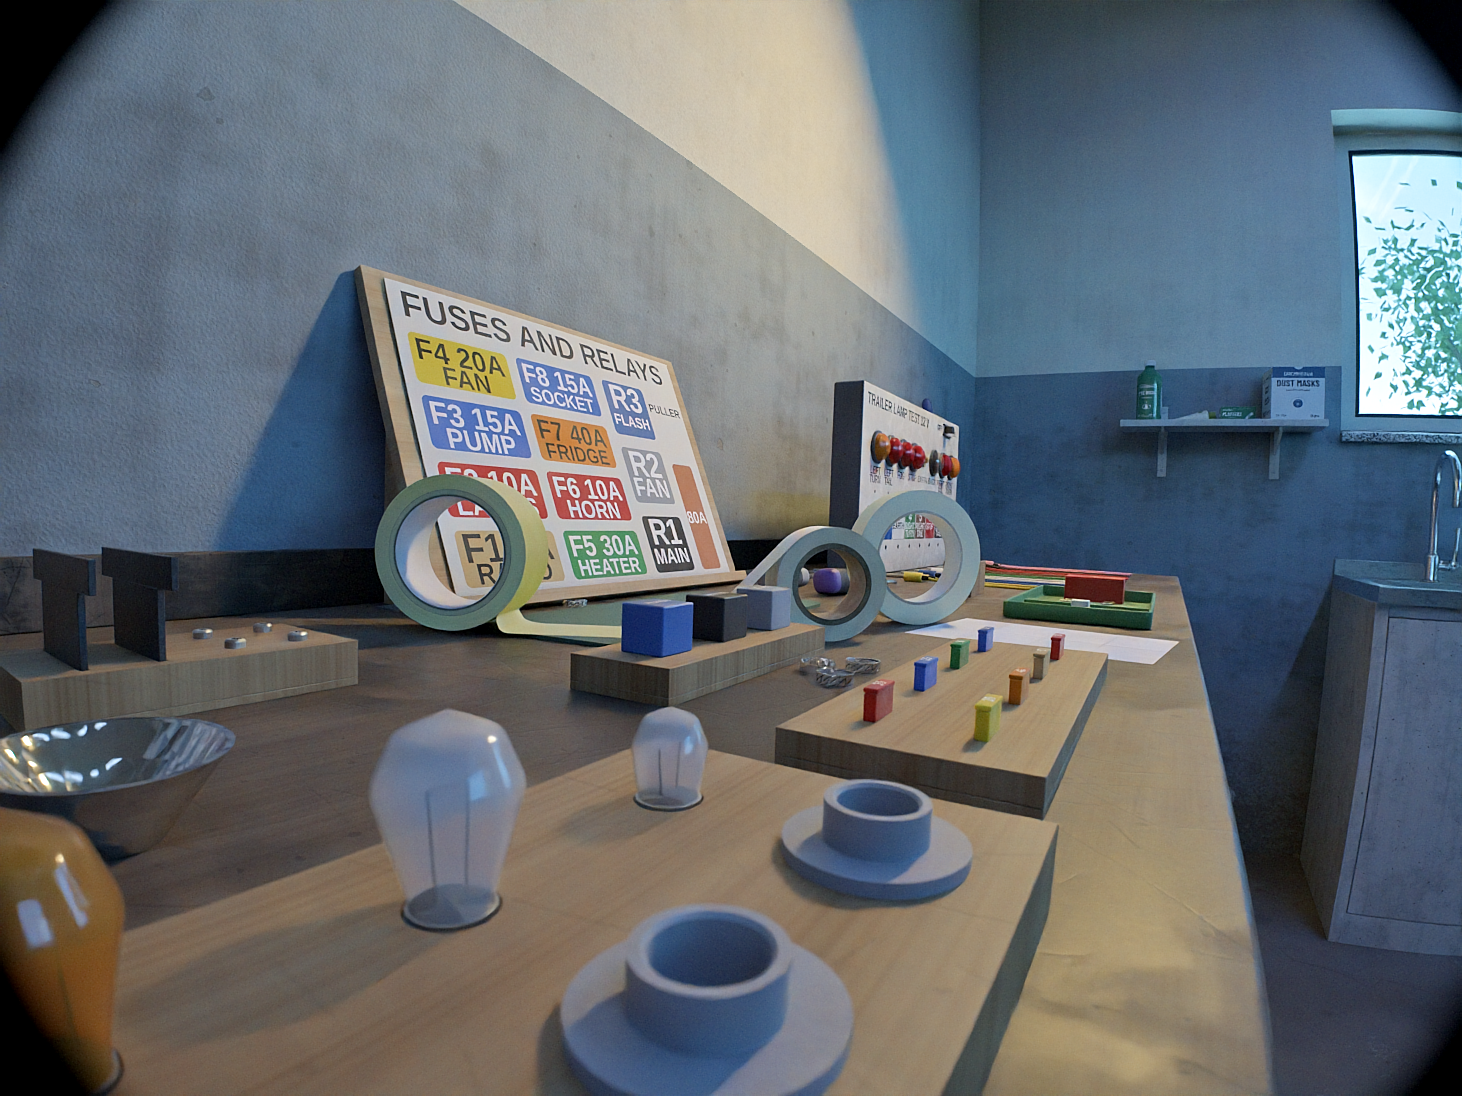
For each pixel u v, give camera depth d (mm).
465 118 701
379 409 651
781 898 124
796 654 440
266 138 537
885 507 608
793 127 1294
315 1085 74
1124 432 2296
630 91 911
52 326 425
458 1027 87
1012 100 2413
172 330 495
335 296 605
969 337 2432
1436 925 1476
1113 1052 113
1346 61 1886
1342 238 2061
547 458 733
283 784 217
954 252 2232
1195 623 2211
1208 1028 118
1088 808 223
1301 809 2064
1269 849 2109
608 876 130
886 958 107
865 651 489
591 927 113
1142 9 2178
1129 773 256
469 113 705
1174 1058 111
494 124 733
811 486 1442
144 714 265
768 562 526
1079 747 287
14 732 235
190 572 507
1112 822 212
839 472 1117
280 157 549
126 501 478
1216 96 2094
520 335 759
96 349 452
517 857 135
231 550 542
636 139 929
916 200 1900
